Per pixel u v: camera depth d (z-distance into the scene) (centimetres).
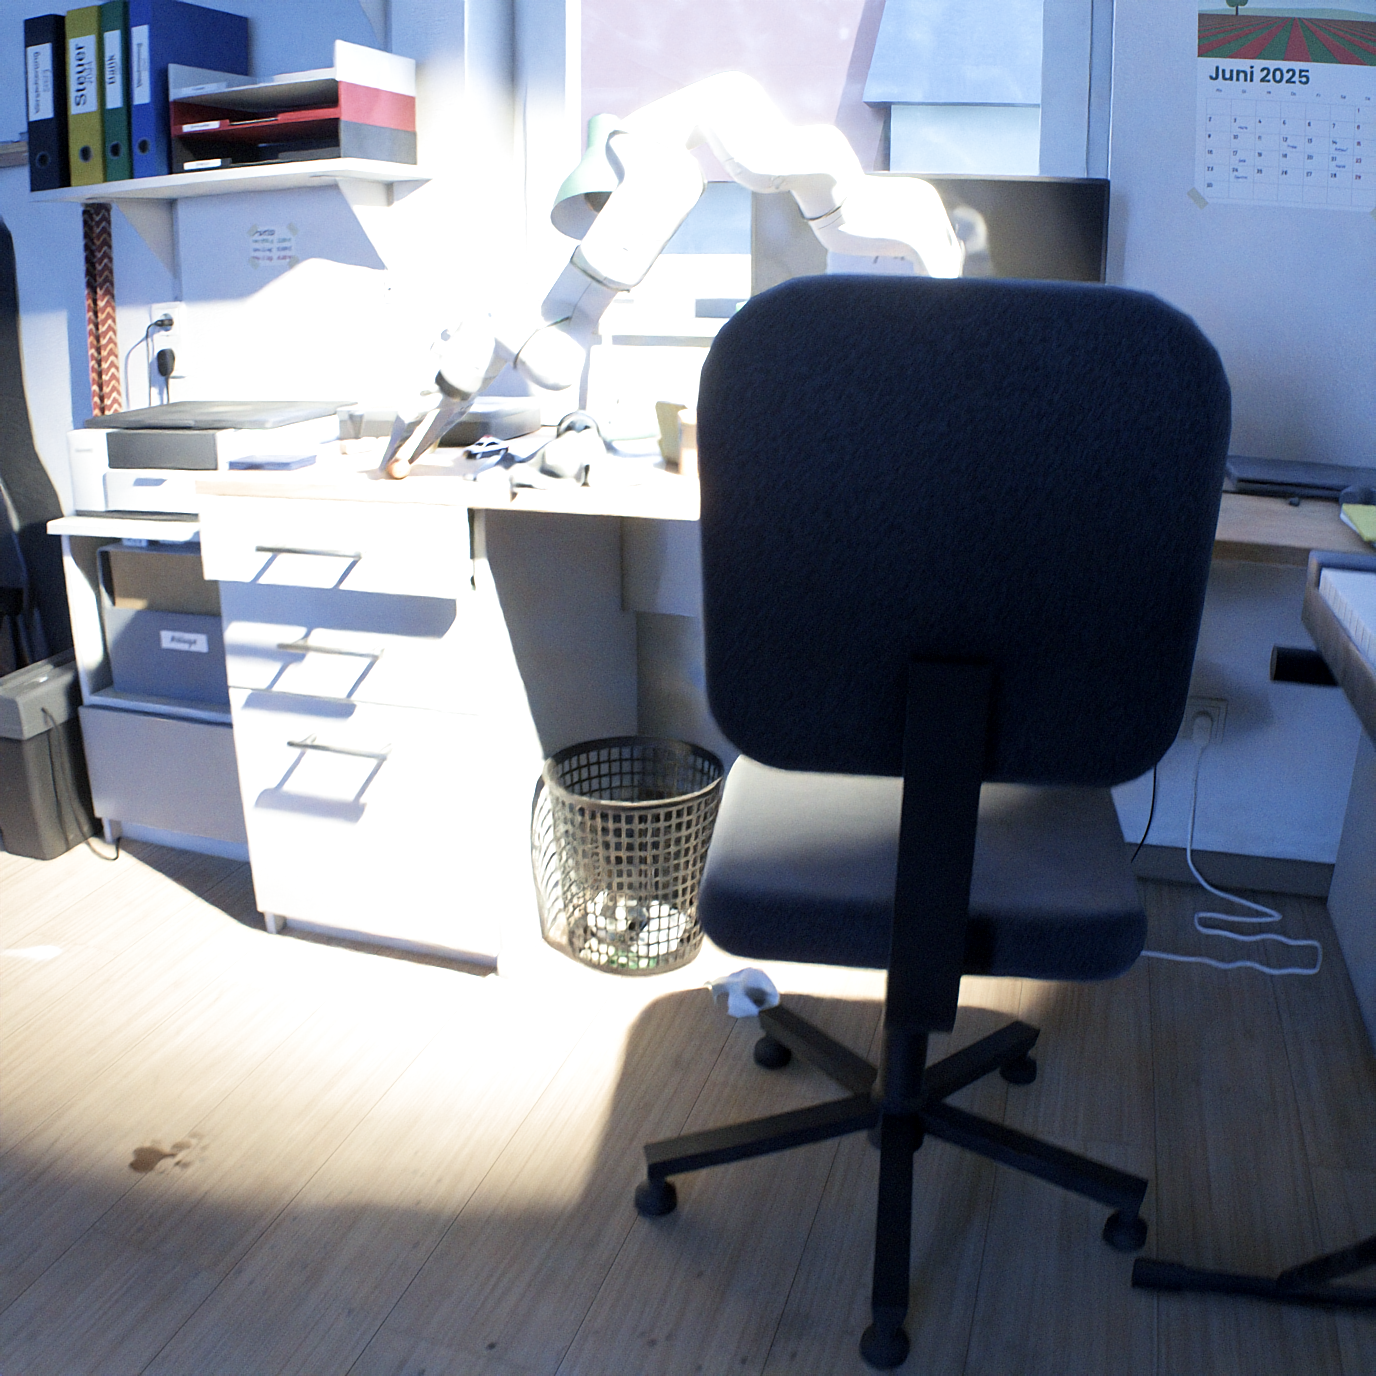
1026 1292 126.5
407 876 184.3
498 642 173.2
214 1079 160.6
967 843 99.0
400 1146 149.6
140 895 209.0
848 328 87.7
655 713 238.5
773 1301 126.3
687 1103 159.4
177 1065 163.1
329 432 213.1
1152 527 90.2
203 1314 120.8
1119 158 186.2
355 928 190.4
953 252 154.6
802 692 99.8
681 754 239.5
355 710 178.0
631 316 235.0
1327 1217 134.4
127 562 212.6
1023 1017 177.8
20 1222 131.2
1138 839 219.1
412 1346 118.9
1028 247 180.2
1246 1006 178.5
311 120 192.8
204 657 212.3
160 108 199.3
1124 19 179.2
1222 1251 130.5
